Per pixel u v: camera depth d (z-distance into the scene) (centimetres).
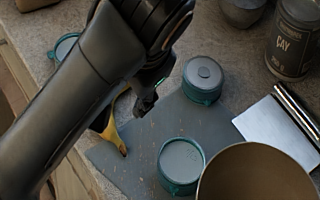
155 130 84.1
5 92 136.1
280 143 84.1
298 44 88.4
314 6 89.5
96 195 88.9
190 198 76.8
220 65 95.0
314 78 95.3
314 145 83.9
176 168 76.8
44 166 43.5
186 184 74.5
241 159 70.3
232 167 70.6
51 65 91.0
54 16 99.1
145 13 42.5
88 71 42.5
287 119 87.0
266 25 103.4
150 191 76.9
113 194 76.1
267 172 71.0
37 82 88.5
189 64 89.6
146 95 56.0
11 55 109.0
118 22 43.4
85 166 79.7
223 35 100.2
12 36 94.7
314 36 87.8
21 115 43.7
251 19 98.2
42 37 95.2
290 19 86.2
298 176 67.9
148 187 77.3
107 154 80.2
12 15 98.3
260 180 71.9
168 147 79.1
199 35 99.5
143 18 42.7
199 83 87.0
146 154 81.0
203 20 102.4
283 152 68.1
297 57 90.3
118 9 44.2
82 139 81.7
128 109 86.4
